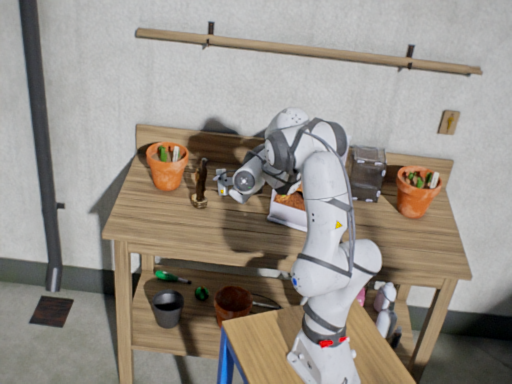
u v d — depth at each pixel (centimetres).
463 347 302.9
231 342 184.3
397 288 288.3
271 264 222.8
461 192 262.9
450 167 253.3
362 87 239.7
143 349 253.5
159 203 233.8
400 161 253.5
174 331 261.1
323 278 156.4
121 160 266.4
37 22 228.3
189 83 244.1
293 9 224.7
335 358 171.5
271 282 290.3
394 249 223.8
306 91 242.4
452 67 226.9
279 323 191.9
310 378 174.8
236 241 219.8
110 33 234.8
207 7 226.6
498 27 222.6
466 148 251.0
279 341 186.1
